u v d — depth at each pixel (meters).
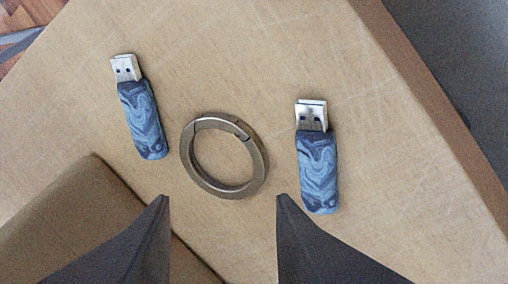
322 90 0.246
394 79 0.230
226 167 0.285
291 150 0.266
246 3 0.240
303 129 0.250
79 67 0.293
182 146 0.282
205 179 0.289
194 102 0.274
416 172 0.246
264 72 0.252
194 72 0.267
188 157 0.284
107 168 0.314
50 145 0.330
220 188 0.287
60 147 0.327
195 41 0.259
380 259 0.275
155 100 0.283
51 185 0.290
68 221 0.283
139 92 0.274
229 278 0.322
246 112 0.266
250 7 0.240
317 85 0.245
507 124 0.613
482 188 0.244
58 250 0.271
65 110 0.311
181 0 0.251
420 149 0.240
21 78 0.314
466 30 0.585
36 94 0.315
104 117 0.302
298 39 0.239
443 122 0.240
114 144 0.308
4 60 1.402
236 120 0.267
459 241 0.253
